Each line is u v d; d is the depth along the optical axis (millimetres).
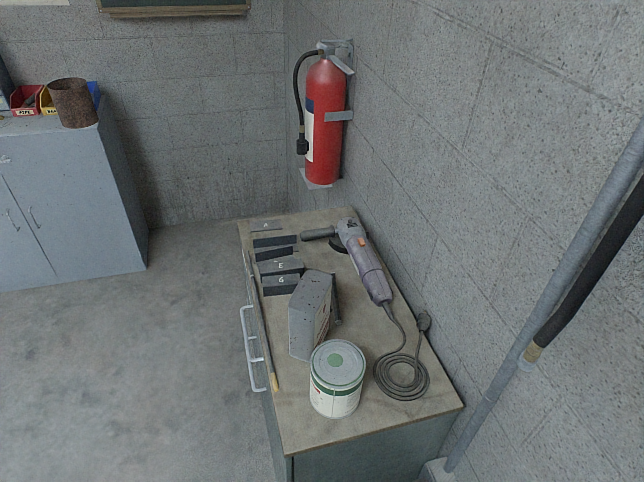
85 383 1869
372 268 1085
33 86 1987
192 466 1620
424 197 966
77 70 2027
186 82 2199
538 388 685
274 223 1314
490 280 768
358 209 1443
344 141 1465
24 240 2077
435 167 898
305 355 908
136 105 2206
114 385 1867
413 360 945
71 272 2276
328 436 815
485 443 870
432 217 944
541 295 612
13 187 1893
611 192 478
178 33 2042
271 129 2501
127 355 1987
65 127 1820
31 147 1803
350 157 1441
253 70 2252
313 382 803
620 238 464
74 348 2006
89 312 2175
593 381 574
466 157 786
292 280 1081
